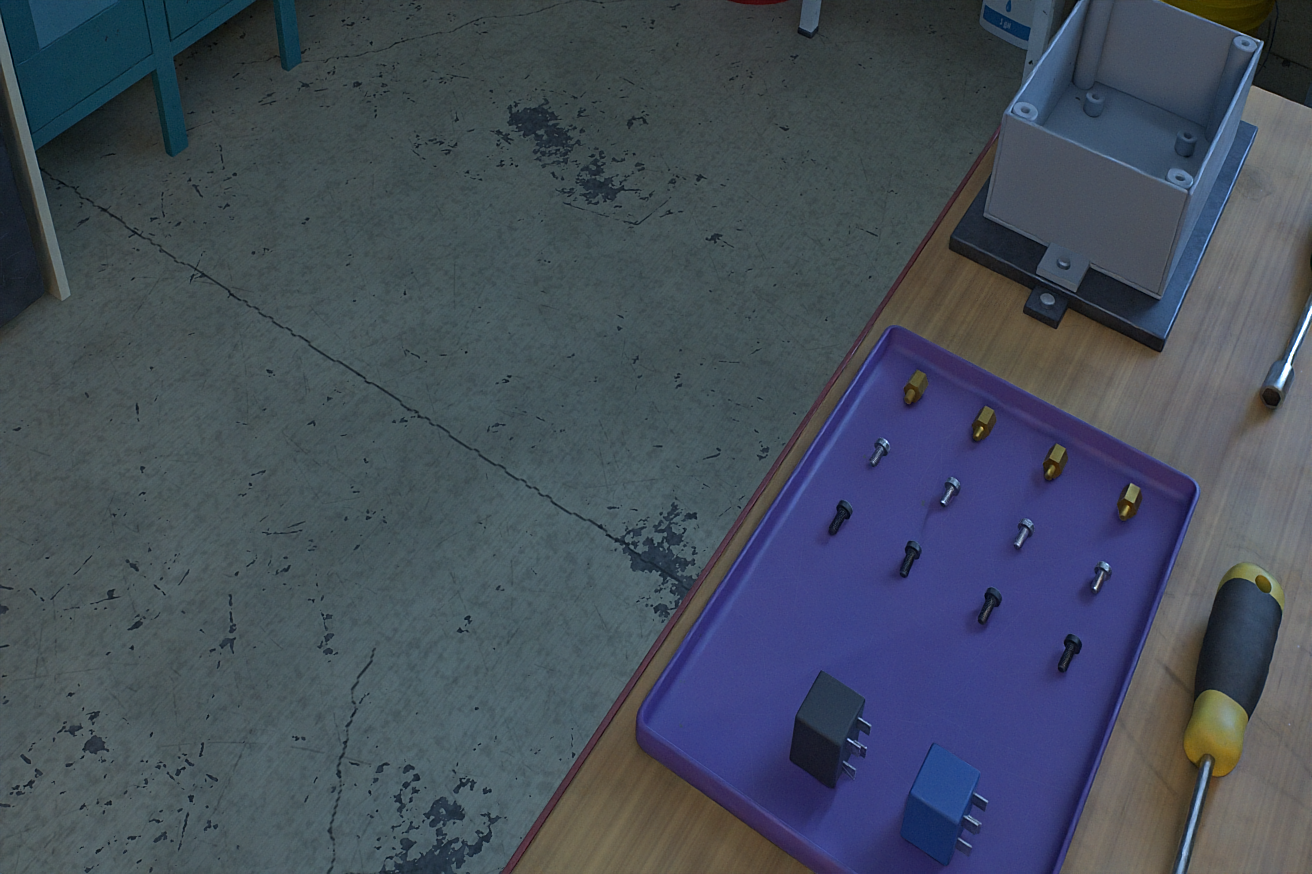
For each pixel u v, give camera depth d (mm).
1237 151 981
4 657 1799
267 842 1650
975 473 776
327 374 2164
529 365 2200
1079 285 876
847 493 762
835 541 739
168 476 2013
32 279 2150
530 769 1731
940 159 2618
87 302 2244
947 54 2859
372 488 2017
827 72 2793
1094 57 1002
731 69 2782
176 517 1964
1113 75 1015
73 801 1672
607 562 1950
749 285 2354
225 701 1773
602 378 2190
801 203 2509
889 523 749
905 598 717
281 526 1963
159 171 2475
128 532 1942
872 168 2589
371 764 1724
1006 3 2862
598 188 2507
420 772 1721
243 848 1643
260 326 2227
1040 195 885
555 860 616
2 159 2031
